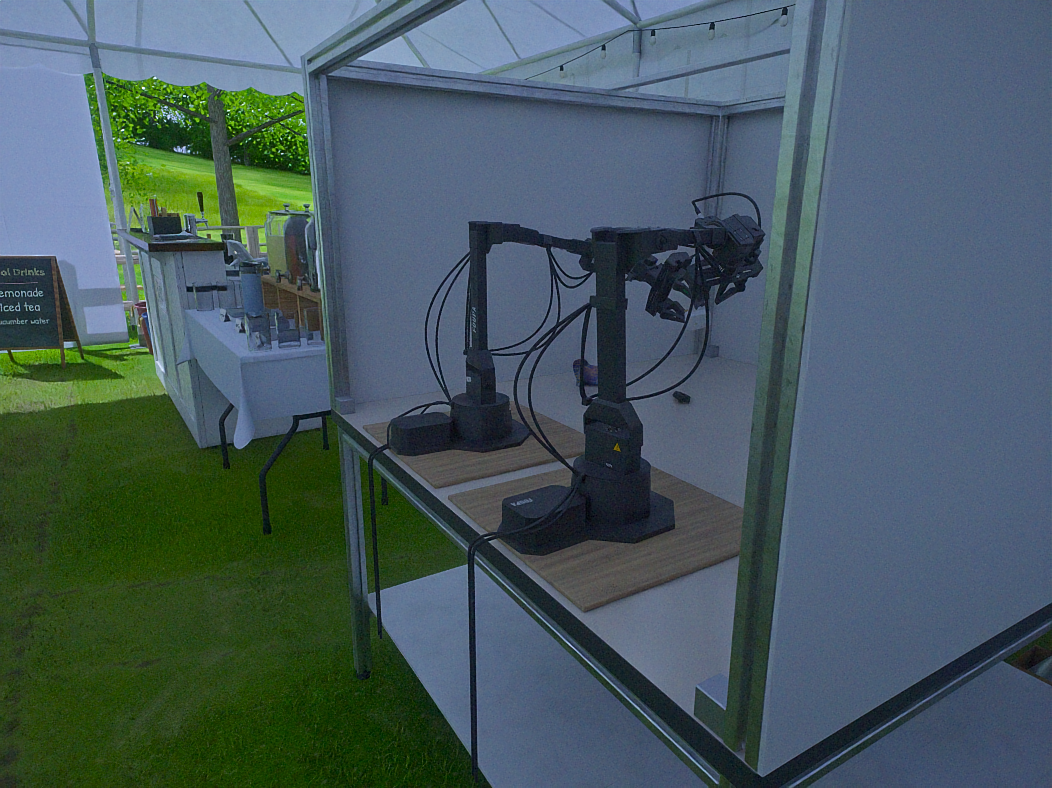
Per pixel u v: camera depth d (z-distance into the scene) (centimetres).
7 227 553.6
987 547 74.6
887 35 46.9
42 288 524.8
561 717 142.0
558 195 190.3
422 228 171.5
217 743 166.2
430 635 168.4
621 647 78.0
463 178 174.2
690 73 165.1
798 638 58.8
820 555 57.7
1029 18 55.2
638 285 213.3
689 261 151.7
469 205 176.8
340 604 222.2
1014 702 148.7
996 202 59.2
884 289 53.7
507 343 192.6
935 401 61.8
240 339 258.1
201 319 301.5
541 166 185.4
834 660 62.9
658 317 220.9
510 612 177.9
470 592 101.5
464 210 176.4
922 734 139.2
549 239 139.6
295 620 212.6
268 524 268.3
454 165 172.2
